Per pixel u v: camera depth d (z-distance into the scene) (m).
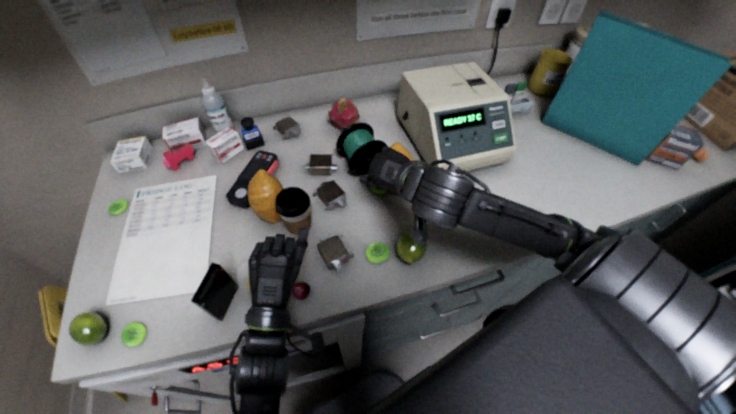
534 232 0.392
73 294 0.545
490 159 0.700
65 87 0.640
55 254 1.065
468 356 0.108
